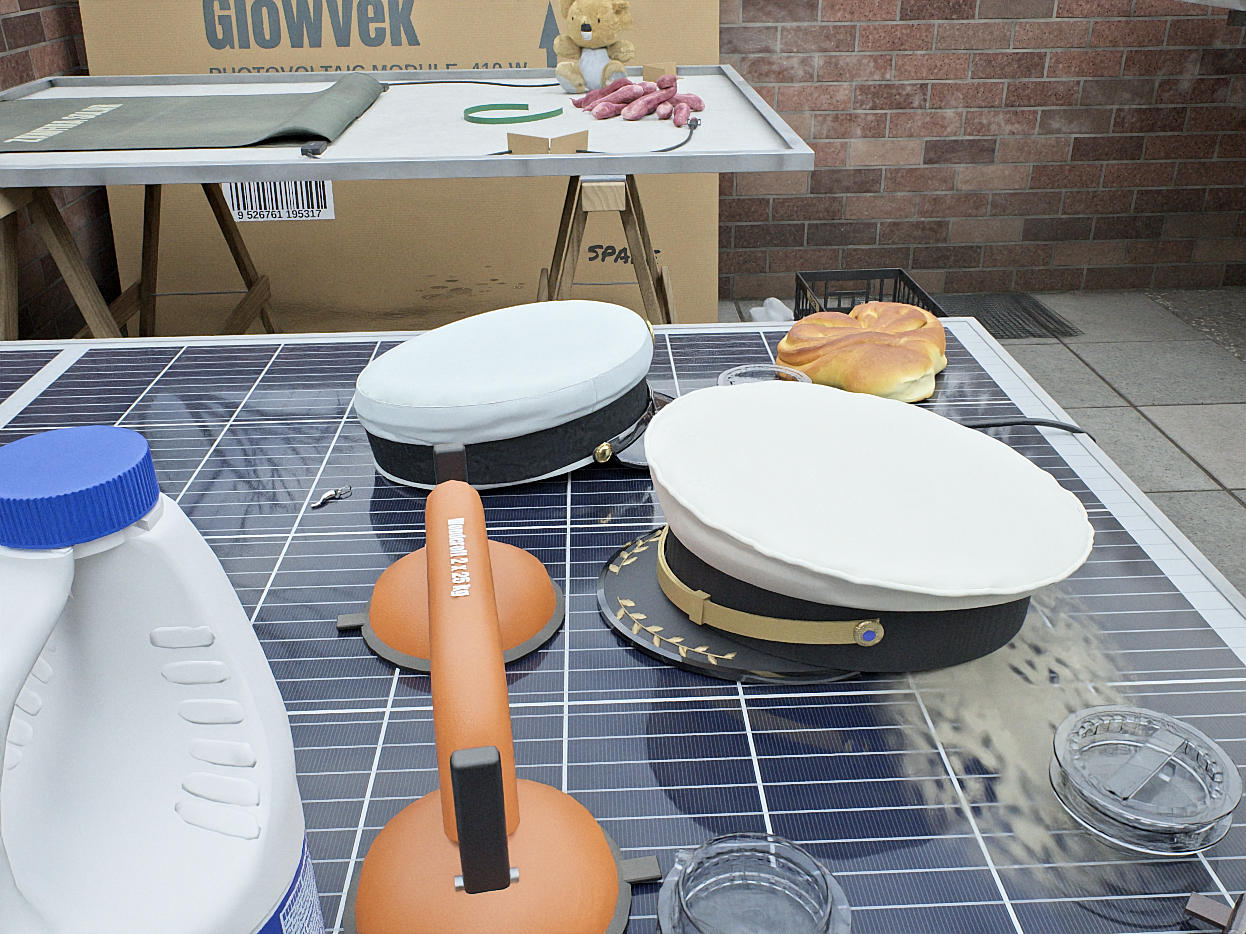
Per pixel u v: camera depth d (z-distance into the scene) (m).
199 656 0.301
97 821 0.298
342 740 0.543
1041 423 0.837
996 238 3.552
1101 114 3.387
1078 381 2.964
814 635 0.562
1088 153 3.439
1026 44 3.285
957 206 3.499
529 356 0.781
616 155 1.804
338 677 0.588
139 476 0.281
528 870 0.423
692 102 2.288
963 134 3.397
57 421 0.888
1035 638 0.609
